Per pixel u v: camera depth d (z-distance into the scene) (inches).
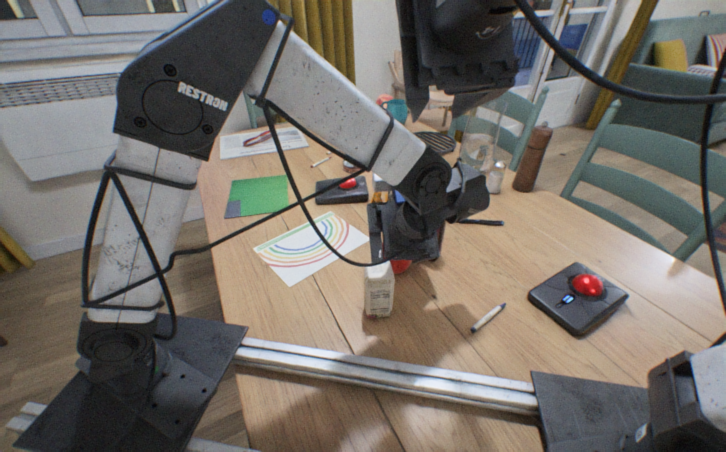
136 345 13.37
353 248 26.24
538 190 33.29
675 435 9.85
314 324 20.53
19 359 50.65
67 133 56.70
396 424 15.86
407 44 10.33
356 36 72.86
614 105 34.92
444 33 9.01
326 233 27.83
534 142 29.89
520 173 32.16
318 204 31.46
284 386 17.40
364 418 16.09
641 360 18.40
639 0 107.29
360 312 21.24
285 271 24.23
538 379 16.13
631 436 13.04
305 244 26.69
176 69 7.87
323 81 10.12
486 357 18.63
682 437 9.75
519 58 9.68
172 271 65.80
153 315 12.83
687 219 31.00
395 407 16.49
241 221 29.43
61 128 55.94
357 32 72.46
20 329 55.05
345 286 23.06
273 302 21.96
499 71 9.88
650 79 106.61
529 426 15.74
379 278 18.36
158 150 9.22
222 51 8.01
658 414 10.52
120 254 11.03
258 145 42.49
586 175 39.17
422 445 15.14
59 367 49.53
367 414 16.24
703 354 10.14
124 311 12.09
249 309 21.51
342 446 15.13
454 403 16.62
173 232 11.33
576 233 27.62
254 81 9.09
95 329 12.04
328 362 17.41
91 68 53.55
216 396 45.86
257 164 38.60
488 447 15.05
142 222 10.66
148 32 58.72
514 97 43.94
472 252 25.81
